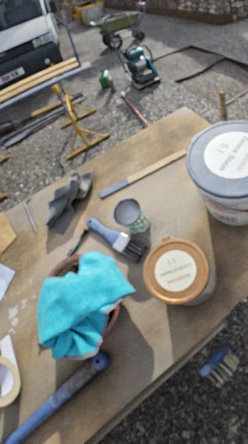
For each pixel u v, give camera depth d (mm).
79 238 399
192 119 867
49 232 388
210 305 312
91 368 147
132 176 601
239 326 661
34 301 223
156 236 446
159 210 513
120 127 1964
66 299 190
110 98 2437
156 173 625
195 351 233
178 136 778
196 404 333
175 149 720
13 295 213
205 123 845
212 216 508
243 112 2177
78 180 519
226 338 606
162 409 298
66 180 556
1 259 269
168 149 719
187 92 2528
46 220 386
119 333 228
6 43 2040
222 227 481
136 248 401
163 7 6943
